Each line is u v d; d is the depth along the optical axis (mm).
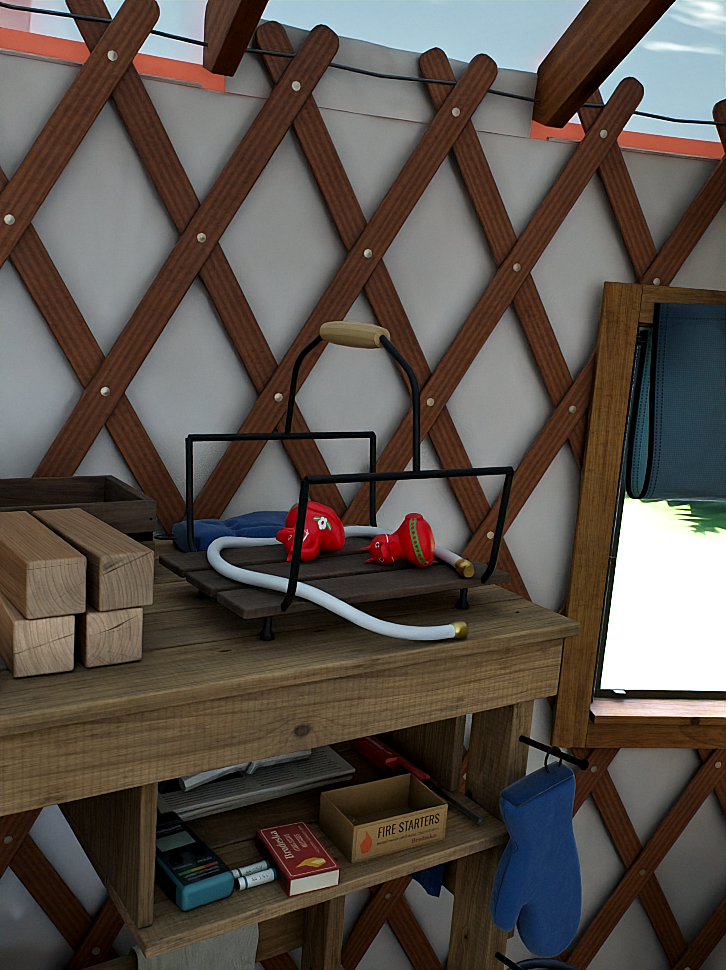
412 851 1195
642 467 1954
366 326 1146
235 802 1253
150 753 948
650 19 1446
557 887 1241
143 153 1521
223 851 1165
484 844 1239
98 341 1579
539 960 1809
